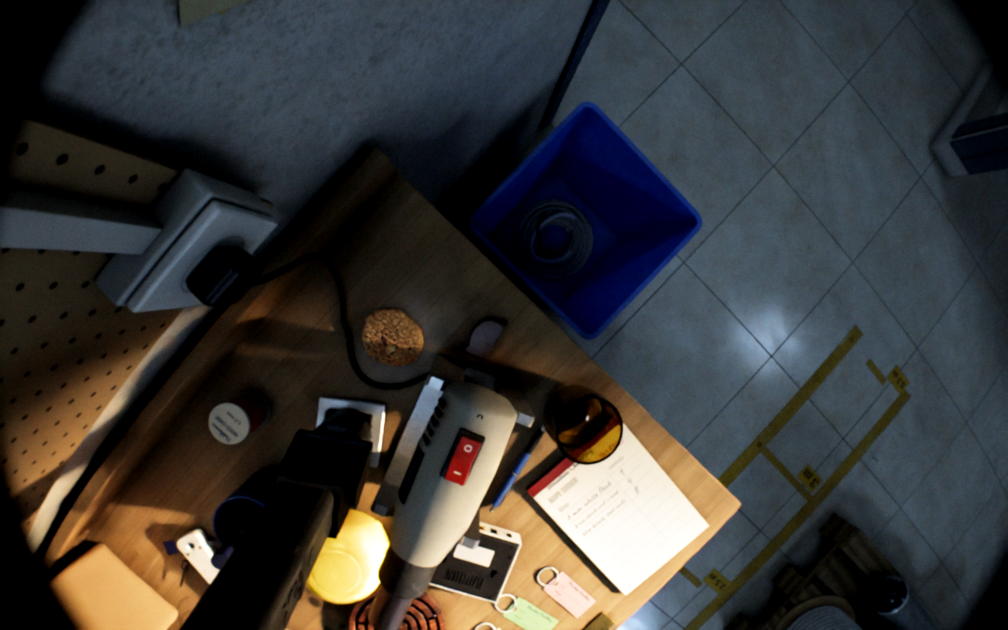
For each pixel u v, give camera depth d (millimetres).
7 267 177
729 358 1540
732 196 1495
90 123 191
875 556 1513
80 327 267
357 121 433
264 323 550
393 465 538
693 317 1516
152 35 185
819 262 1542
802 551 1633
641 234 1307
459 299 569
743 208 1501
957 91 1547
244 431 501
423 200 555
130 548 556
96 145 182
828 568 1496
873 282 1569
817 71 1487
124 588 527
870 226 1550
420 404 571
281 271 378
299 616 584
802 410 1581
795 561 1634
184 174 246
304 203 480
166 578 563
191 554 546
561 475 591
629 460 598
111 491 519
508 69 687
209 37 215
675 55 1440
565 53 896
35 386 260
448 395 417
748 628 1551
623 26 1418
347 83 364
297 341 556
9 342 209
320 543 391
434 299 566
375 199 550
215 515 480
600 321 1041
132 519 553
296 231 479
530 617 611
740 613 1625
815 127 1502
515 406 469
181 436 551
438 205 1088
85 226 191
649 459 600
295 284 550
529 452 583
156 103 219
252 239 317
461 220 1423
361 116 431
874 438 1621
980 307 1628
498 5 471
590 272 1461
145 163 218
